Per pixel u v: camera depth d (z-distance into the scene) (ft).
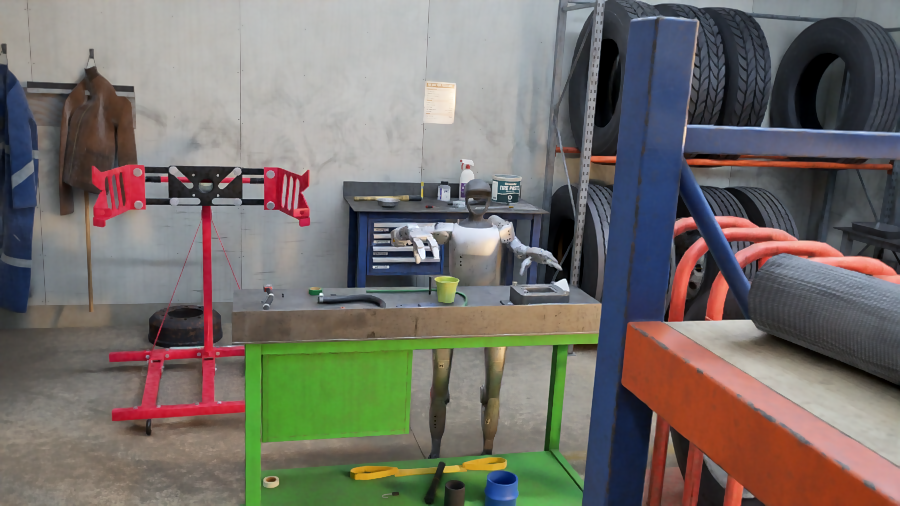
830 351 2.038
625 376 2.337
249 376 8.358
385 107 17.774
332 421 8.888
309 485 10.013
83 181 16.010
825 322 2.006
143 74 16.424
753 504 9.680
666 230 2.295
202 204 14.106
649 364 2.199
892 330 1.846
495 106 18.380
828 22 17.969
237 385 14.581
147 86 16.494
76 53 16.039
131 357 14.722
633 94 2.269
